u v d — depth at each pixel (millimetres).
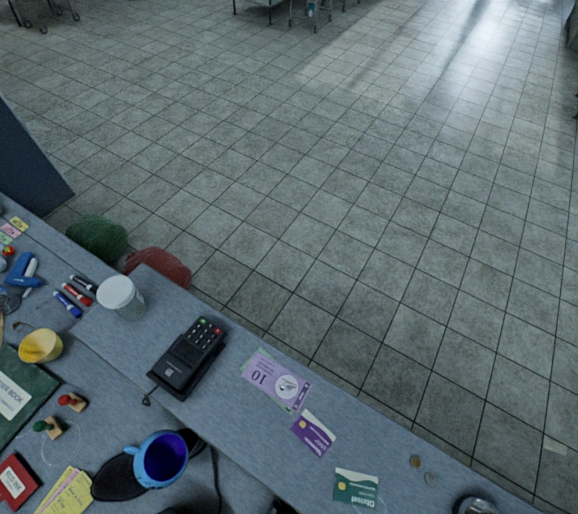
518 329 1926
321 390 676
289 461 600
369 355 1802
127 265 1808
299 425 635
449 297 2035
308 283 2054
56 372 826
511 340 1883
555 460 1531
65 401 727
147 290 794
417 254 2221
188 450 647
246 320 1894
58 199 2315
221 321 756
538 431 1605
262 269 2101
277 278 2066
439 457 612
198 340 681
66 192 2345
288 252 2187
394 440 627
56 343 807
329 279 2078
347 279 2083
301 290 2023
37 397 773
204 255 2145
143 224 2276
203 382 676
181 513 673
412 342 1855
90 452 729
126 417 774
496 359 1814
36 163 2066
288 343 1824
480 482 591
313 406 657
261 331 1859
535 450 1555
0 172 1907
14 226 1094
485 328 1922
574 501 1424
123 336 725
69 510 661
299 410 652
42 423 700
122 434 752
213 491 697
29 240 1063
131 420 770
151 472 628
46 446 731
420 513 561
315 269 2117
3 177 1935
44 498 674
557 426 1621
